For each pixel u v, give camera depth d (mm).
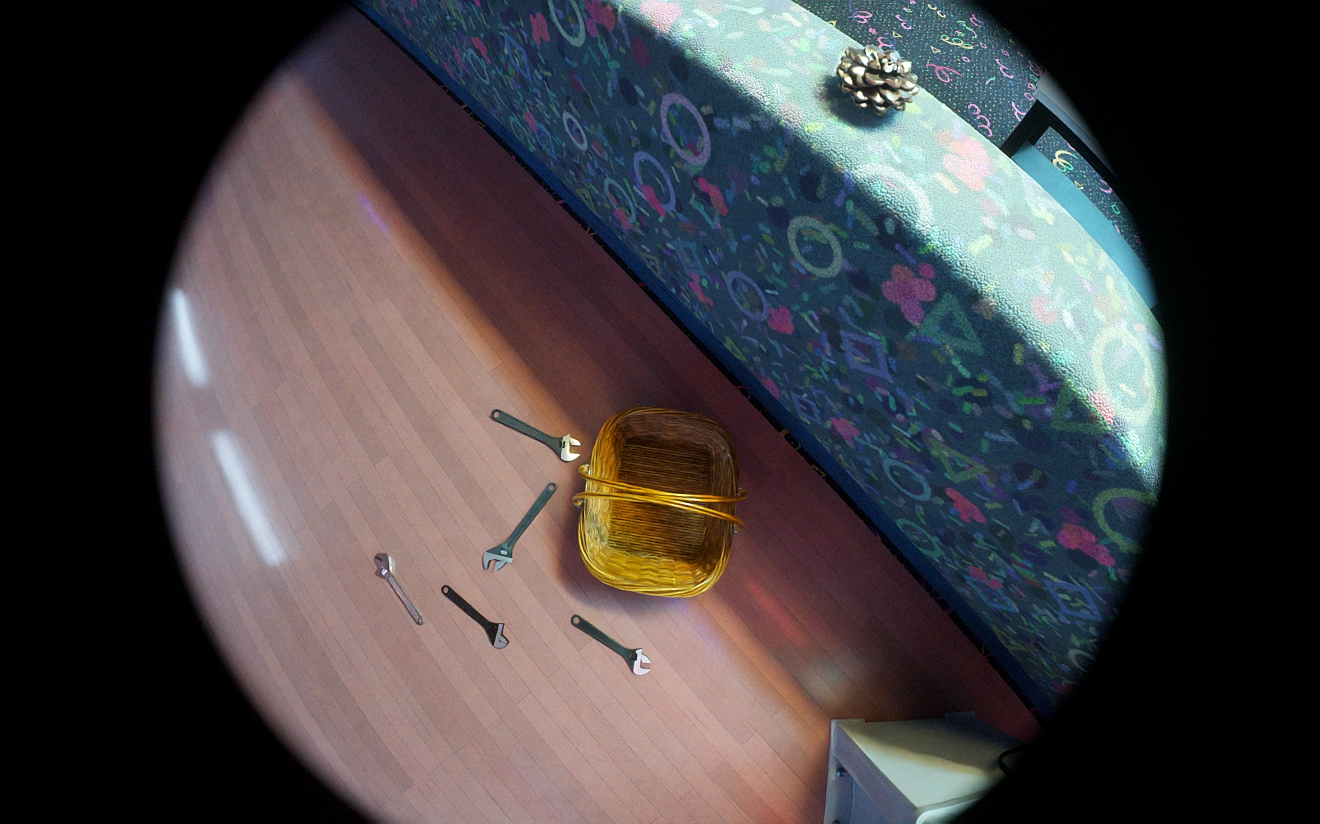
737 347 1126
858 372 773
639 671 1145
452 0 1010
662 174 851
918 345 607
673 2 594
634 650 1160
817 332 794
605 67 742
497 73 1138
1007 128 1687
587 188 1213
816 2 1902
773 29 576
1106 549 515
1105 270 470
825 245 627
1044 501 580
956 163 509
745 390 1370
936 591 1201
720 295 1007
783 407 1237
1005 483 631
